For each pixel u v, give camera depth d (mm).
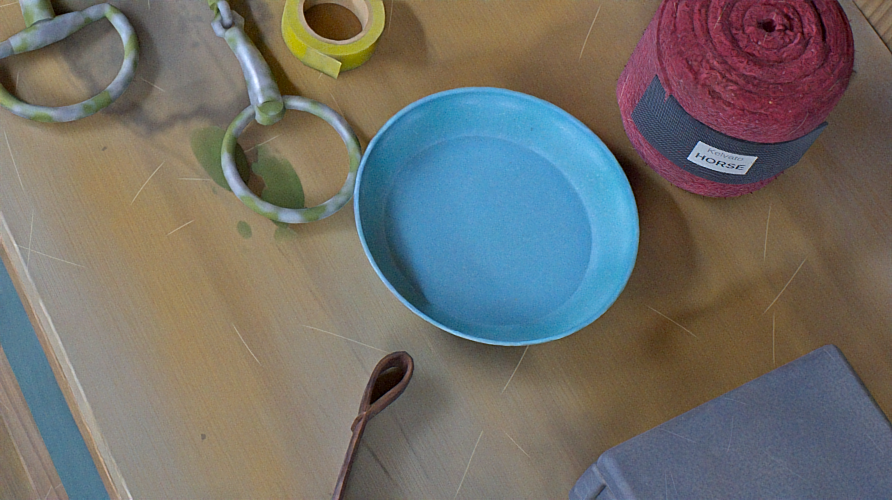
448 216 991
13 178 989
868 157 1033
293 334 956
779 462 868
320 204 984
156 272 968
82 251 971
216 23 1034
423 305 959
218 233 981
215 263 973
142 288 963
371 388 927
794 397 884
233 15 1037
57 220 978
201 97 1021
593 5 1069
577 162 1005
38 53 1028
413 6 1060
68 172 993
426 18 1057
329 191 998
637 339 968
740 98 924
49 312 953
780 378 889
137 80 1024
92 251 971
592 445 938
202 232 981
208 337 952
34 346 1030
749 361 967
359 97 1028
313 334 957
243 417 932
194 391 937
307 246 981
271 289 968
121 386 936
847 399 886
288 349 952
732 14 942
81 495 1054
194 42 1038
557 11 1066
